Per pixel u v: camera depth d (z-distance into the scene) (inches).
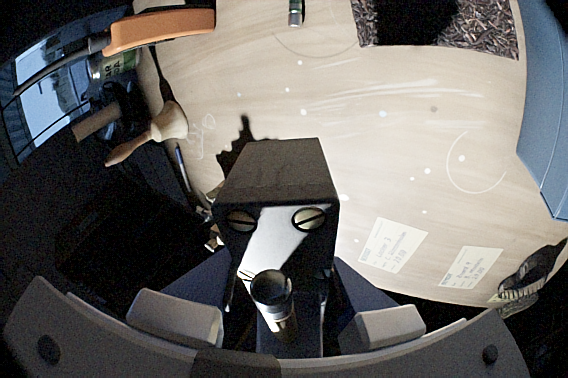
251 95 8.72
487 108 3.85
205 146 13.09
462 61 3.61
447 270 8.57
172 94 11.53
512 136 3.56
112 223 49.61
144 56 10.51
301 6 4.96
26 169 26.48
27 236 26.52
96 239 44.18
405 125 6.11
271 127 9.34
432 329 62.66
